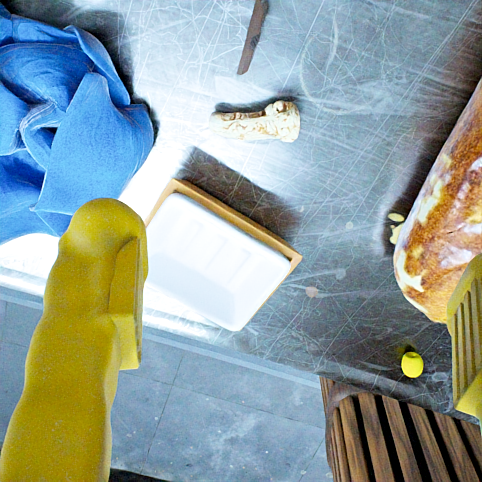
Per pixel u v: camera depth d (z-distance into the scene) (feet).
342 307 1.491
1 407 5.962
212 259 1.344
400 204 1.323
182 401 5.783
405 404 2.647
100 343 0.341
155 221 1.207
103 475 0.301
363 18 1.118
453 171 1.083
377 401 2.668
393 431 2.407
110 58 1.187
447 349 1.542
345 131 1.238
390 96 1.193
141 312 0.418
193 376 5.592
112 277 0.384
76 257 0.405
